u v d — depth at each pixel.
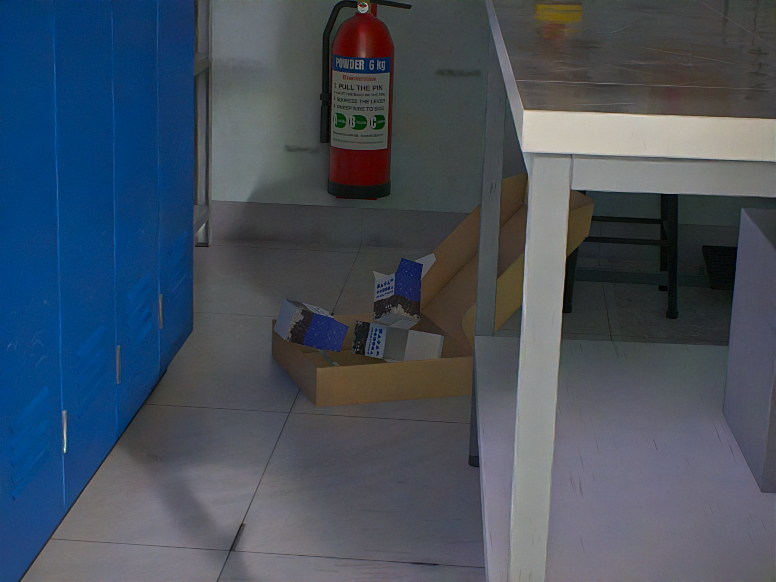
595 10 2.102
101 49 2.342
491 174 2.596
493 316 2.658
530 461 1.393
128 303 2.593
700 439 2.232
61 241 2.188
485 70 4.032
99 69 2.337
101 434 2.464
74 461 2.316
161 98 2.751
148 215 2.701
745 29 1.938
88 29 2.266
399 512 2.535
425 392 3.049
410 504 2.566
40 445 2.135
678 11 2.125
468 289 3.264
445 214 4.136
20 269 2.012
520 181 3.341
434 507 2.558
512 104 1.492
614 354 2.592
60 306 2.201
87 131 2.290
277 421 2.910
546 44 1.730
